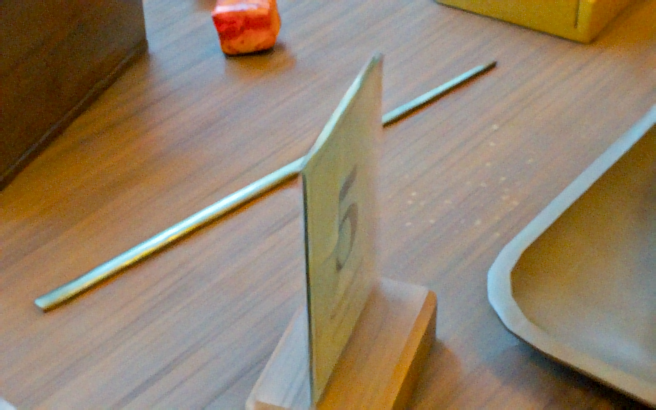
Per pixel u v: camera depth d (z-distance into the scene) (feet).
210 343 1.318
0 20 1.465
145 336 1.329
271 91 1.721
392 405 1.154
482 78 1.736
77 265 1.427
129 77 1.760
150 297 1.379
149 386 1.269
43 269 1.423
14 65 1.512
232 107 1.690
